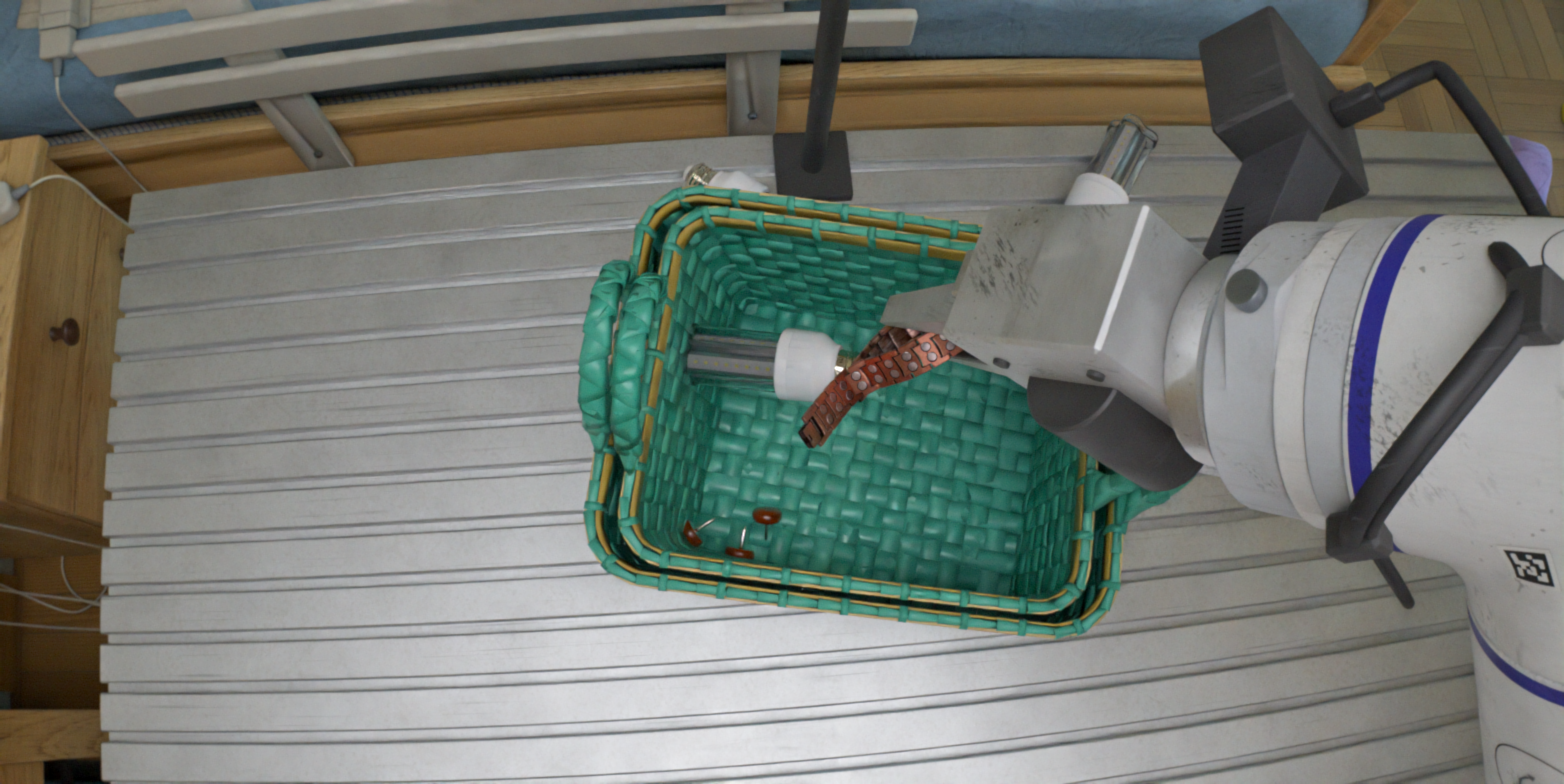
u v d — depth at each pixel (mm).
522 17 1014
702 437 777
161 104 1054
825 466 805
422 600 767
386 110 1213
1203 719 788
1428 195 903
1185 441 335
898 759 770
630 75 1240
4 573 1419
